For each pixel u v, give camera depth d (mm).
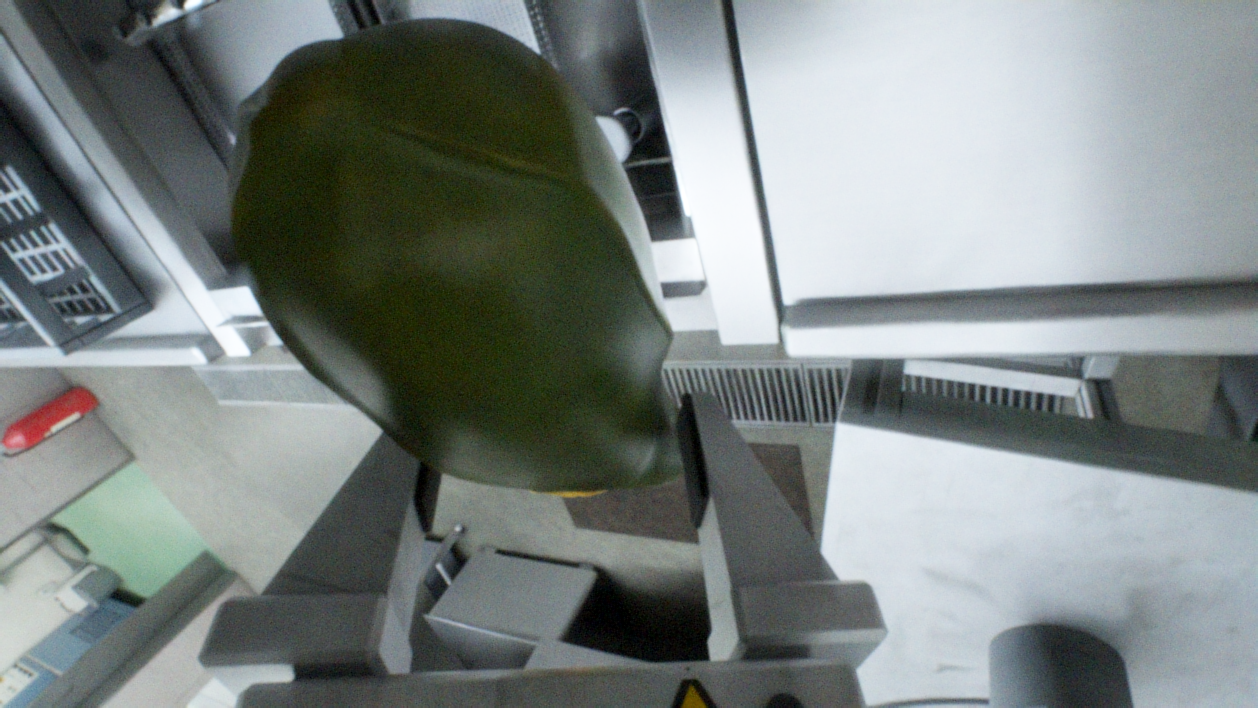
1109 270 314
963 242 333
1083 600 442
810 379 1412
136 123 583
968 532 446
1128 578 416
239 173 77
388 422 96
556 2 607
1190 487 363
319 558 116
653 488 1812
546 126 75
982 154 306
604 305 92
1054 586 445
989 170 309
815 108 324
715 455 144
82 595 5173
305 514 2918
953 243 336
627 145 461
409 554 127
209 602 3713
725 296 410
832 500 479
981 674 530
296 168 70
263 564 3581
